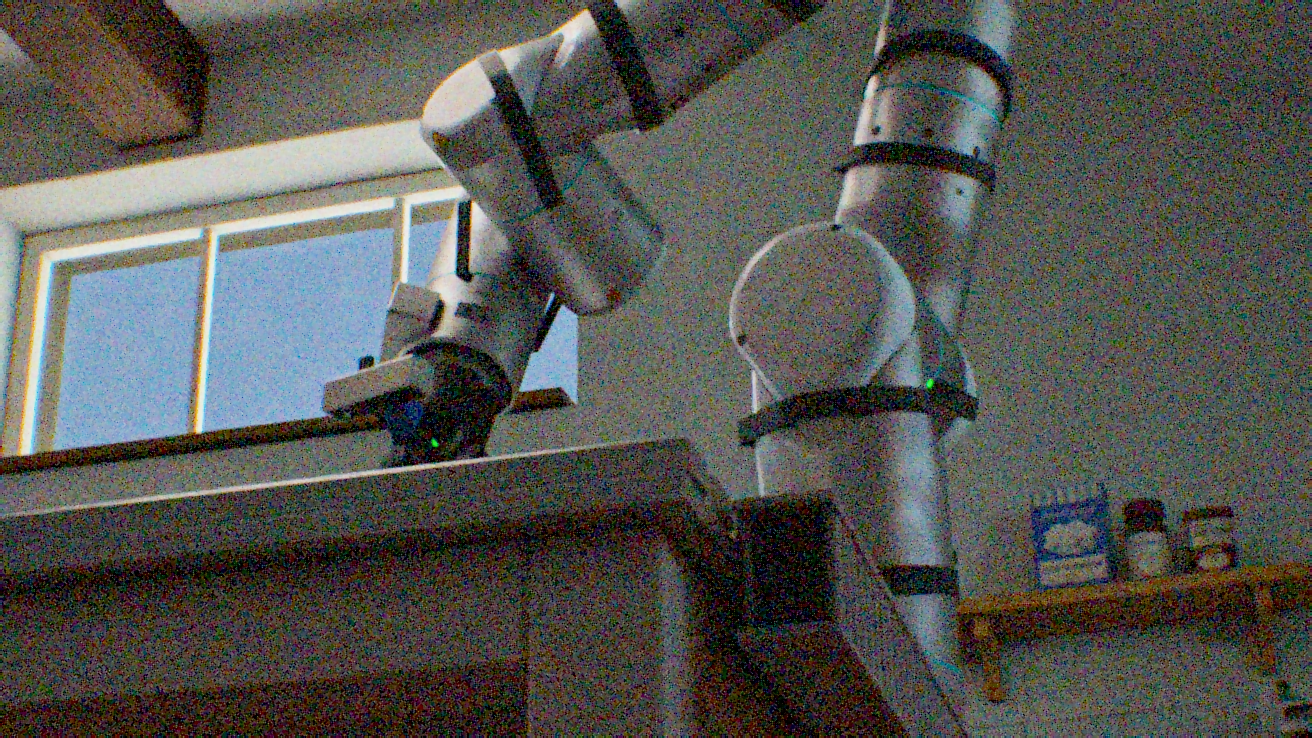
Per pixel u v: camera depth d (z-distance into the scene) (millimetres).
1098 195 3647
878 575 694
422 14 4159
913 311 1437
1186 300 3528
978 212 1558
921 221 1528
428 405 1631
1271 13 3386
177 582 627
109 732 649
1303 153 3577
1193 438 3430
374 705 623
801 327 1421
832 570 627
